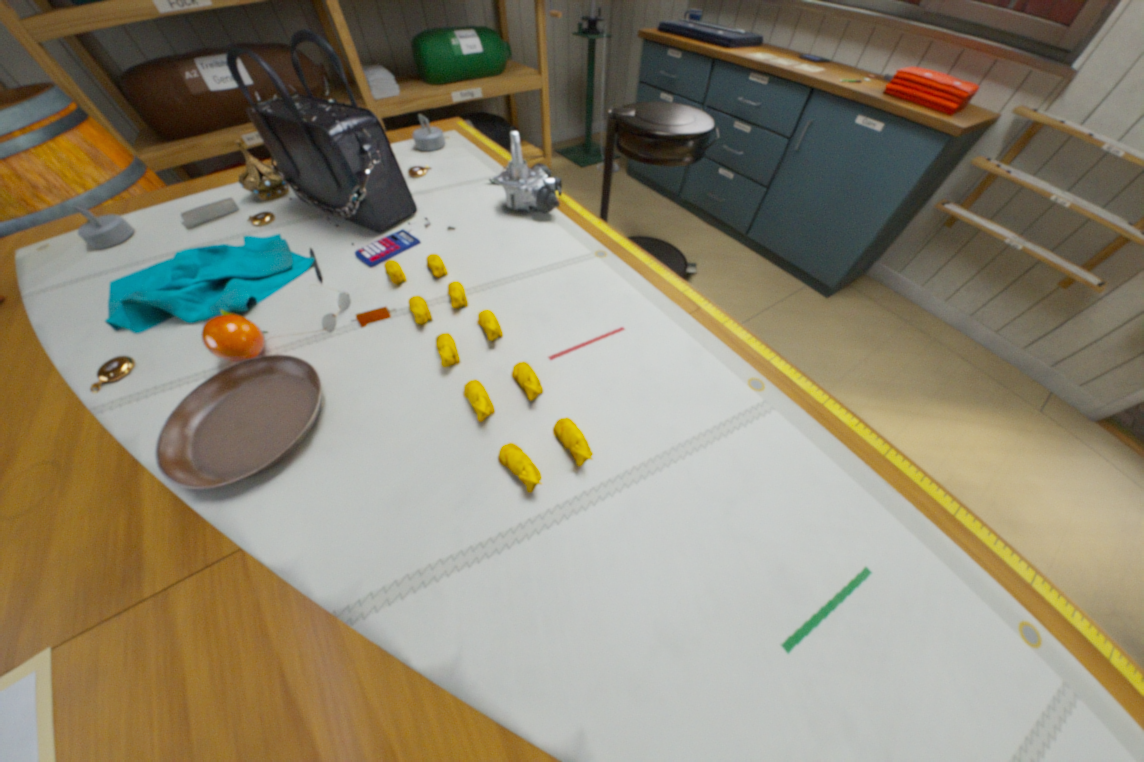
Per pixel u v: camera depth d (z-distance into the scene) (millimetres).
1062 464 1253
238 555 342
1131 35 853
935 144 1165
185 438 406
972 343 1640
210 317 534
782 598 325
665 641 305
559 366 489
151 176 1293
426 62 1833
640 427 433
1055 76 1055
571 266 625
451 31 1828
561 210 743
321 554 344
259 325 533
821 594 326
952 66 1276
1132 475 1221
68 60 1359
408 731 268
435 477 393
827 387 1464
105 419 431
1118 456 1272
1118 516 1126
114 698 270
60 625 298
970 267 1542
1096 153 1058
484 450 413
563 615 317
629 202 2376
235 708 272
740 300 1788
